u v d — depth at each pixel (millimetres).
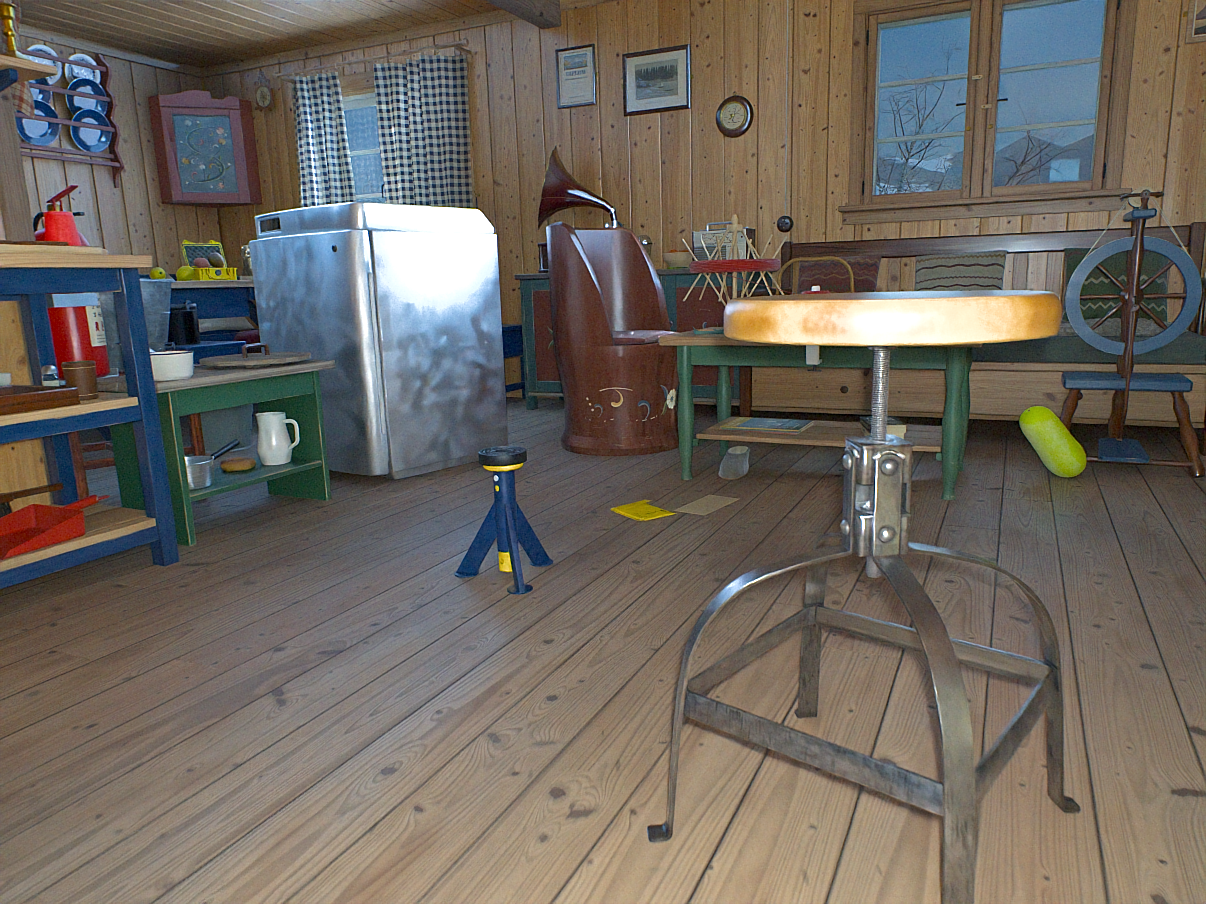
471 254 3154
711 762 1207
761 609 1759
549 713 1358
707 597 1834
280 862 1022
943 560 2026
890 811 1086
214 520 2573
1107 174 3659
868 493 1013
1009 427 3718
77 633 1737
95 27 4832
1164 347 3054
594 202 4537
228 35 5054
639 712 1353
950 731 799
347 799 1145
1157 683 1398
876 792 1126
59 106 4949
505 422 3379
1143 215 2712
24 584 2045
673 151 4476
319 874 999
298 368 2592
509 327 4836
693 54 4335
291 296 3021
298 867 1013
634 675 1480
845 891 947
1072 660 1489
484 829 1073
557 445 3606
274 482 2859
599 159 4664
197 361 3885
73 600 1928
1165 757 1187
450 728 1321
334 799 1146
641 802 1119
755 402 3746
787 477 2910
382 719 1355
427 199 5078
